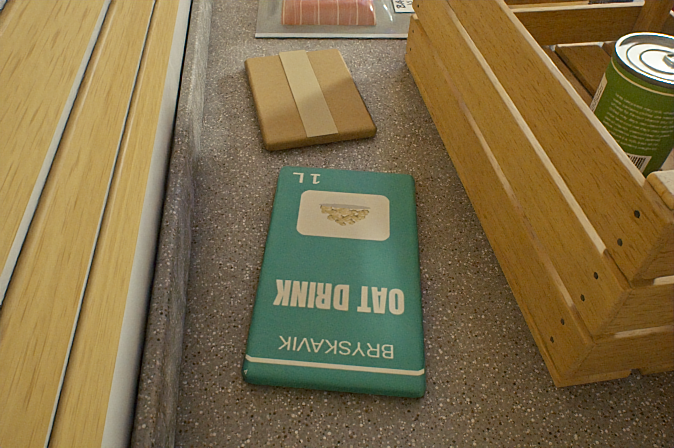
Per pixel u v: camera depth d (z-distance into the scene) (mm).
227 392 367
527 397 368
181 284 395
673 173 276
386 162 529
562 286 362
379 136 556
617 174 290
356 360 367
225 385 370
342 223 452
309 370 362
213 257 445
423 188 505
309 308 395
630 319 319
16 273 173
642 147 469
